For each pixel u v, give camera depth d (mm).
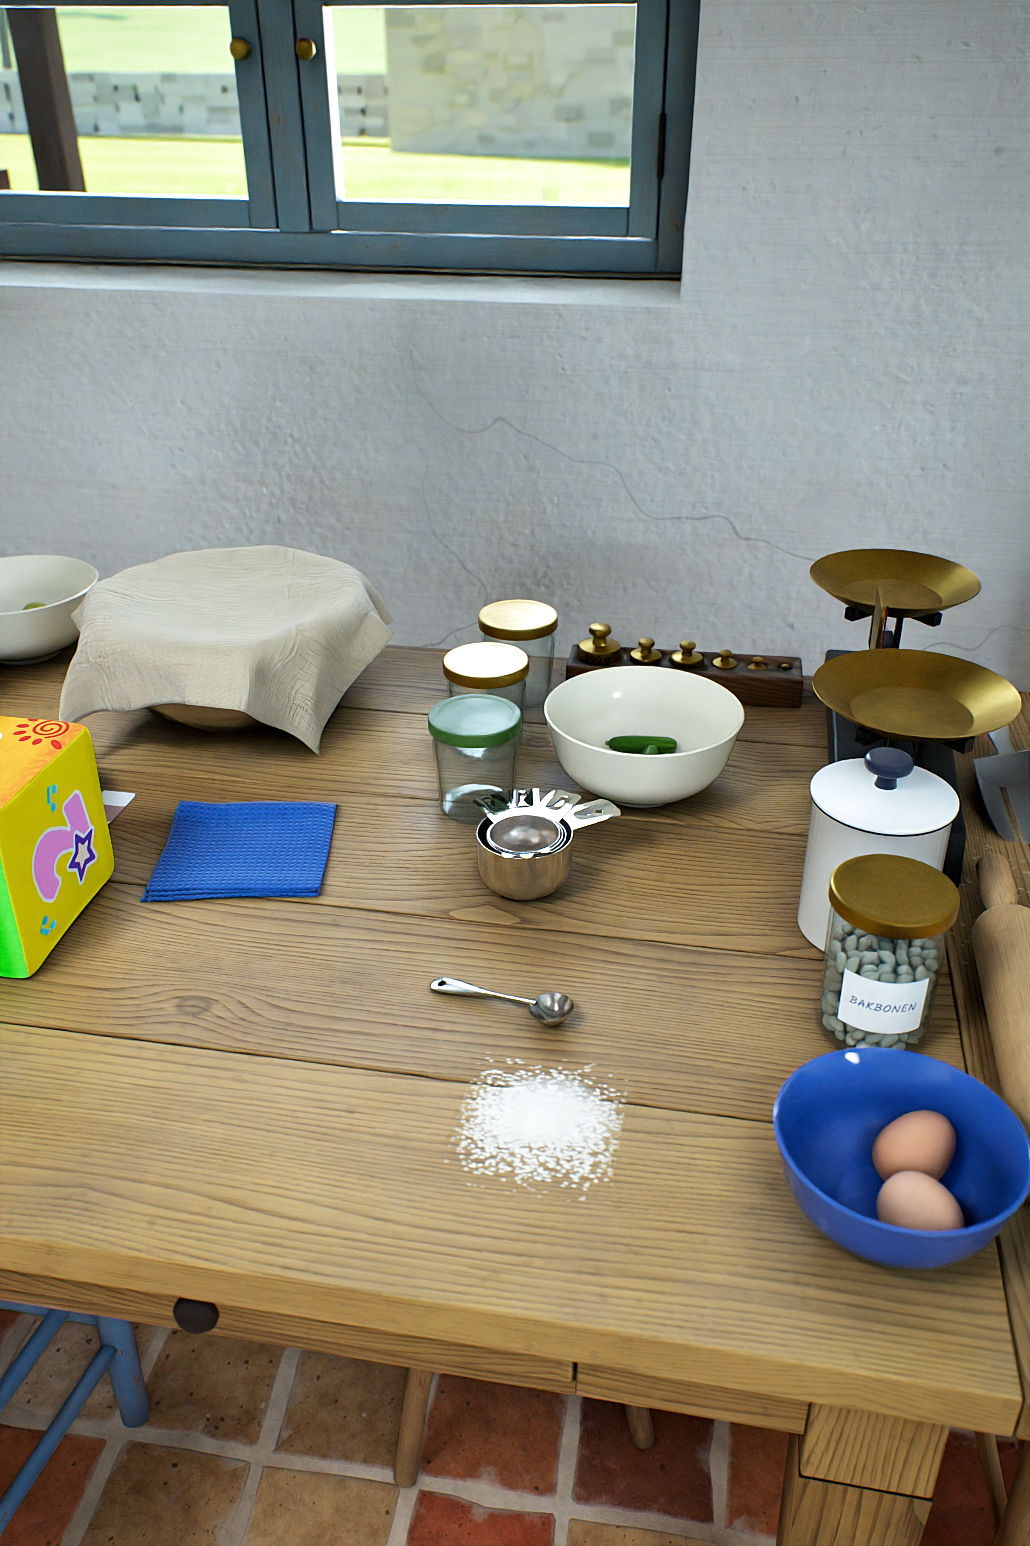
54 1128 852
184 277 1900
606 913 1061
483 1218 785
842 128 1542
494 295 1753
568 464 1806
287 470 1893
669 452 1772
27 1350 1248
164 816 1197
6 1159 829
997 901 1012
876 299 1629
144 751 1308
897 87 1511
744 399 1718
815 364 1680
